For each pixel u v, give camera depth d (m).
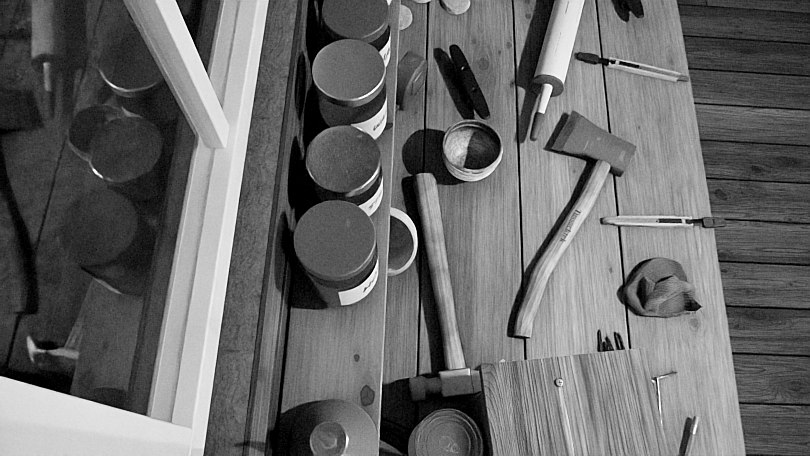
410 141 1.002
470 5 1.104
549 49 1.018
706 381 0.873
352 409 0.626
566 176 0.985
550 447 0.641
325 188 0.636
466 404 0.856
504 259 0.933
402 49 1.066
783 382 1.769
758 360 1.791
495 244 0.941
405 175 0.980
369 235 0.596
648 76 1.057
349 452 0.591
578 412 0.655
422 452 0.728
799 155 2.041
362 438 0.607
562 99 1.037
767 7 2.265
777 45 2.203
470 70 1.017
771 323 1.831
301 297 0.697
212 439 0.529
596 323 0.900
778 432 1.718
